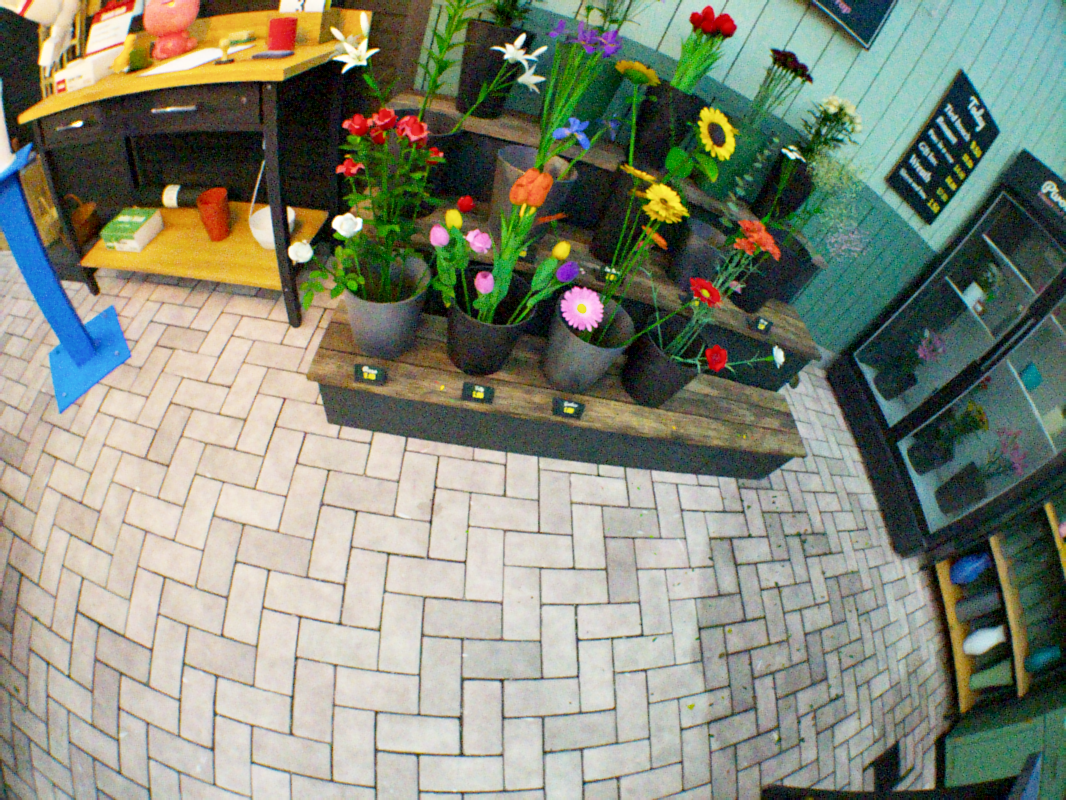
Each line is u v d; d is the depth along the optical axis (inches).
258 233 42.04
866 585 54.87
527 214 29.55
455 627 35.49
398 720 28.07
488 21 33.56
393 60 38.16
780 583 50.12
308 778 21.18
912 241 57.99
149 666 20.12
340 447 42.35
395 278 39.34
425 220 39.62
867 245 60.76
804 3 29.20
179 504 30.97
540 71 41.41
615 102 45.00
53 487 22.55
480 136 39.31
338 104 39.26
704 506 54.18
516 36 31.13
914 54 29.35
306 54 25.75
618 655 38.44
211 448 35.88
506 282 35.57
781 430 54.00
